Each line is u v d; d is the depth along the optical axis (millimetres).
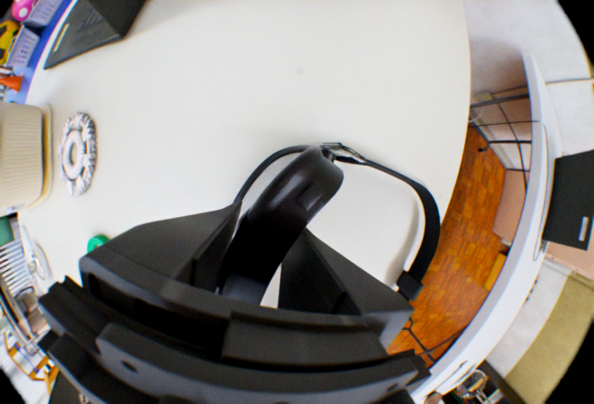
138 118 130
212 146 139
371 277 54
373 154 147
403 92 140
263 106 137
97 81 116
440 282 1069
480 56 389
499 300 228
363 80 137
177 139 136
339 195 151
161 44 119
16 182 60
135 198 141
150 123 132
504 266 256
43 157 113
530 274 257
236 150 141
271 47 128
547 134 168
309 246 71
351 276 51
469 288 1144
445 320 1184
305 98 137
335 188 83
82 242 143
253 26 124
